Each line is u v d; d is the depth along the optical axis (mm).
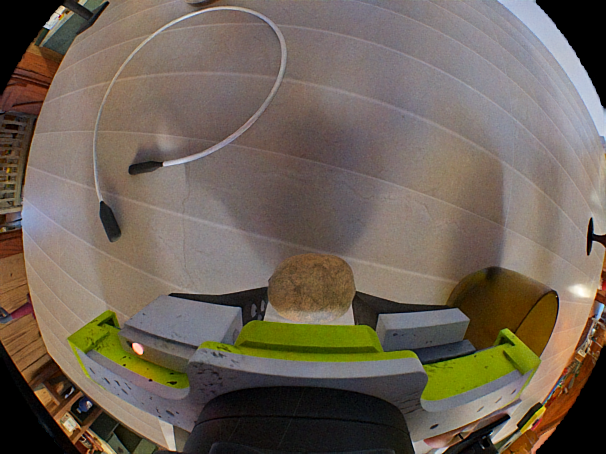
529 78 126
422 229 152
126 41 140
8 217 1225
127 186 157
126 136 152
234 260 159
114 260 164
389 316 80
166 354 54
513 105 135
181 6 135
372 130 147
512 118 137
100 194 151
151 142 152
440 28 130
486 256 152
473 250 152
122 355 56
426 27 132
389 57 139
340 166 150
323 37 139
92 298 171
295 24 138
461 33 129
